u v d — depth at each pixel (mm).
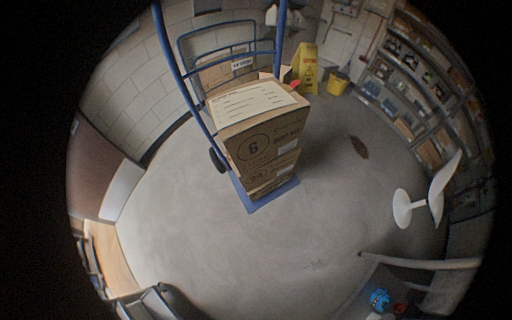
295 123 310
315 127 1038
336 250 690
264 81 299
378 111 1216
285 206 773
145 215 601
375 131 1159
